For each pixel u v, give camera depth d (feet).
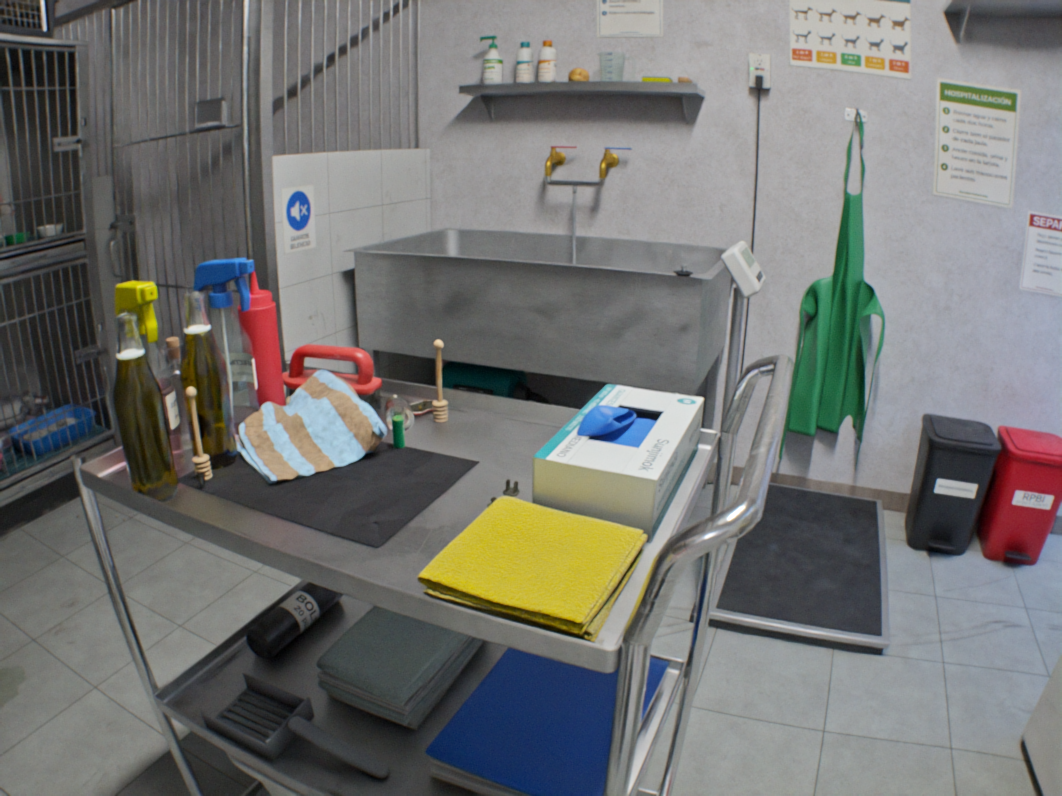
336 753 2.600
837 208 6.986
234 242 10.605
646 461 2.184
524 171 8.328
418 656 3.035
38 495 7.133
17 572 6.051
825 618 5.581
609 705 2.852
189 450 2.736
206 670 3.108
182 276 11.343
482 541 2.014
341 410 2.803
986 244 6.359
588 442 2.325
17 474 6.605
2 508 6.640
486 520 2.112
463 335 6.949
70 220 7.340
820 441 7.862
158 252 10.737
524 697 2.904
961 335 6.782
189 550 6.844
